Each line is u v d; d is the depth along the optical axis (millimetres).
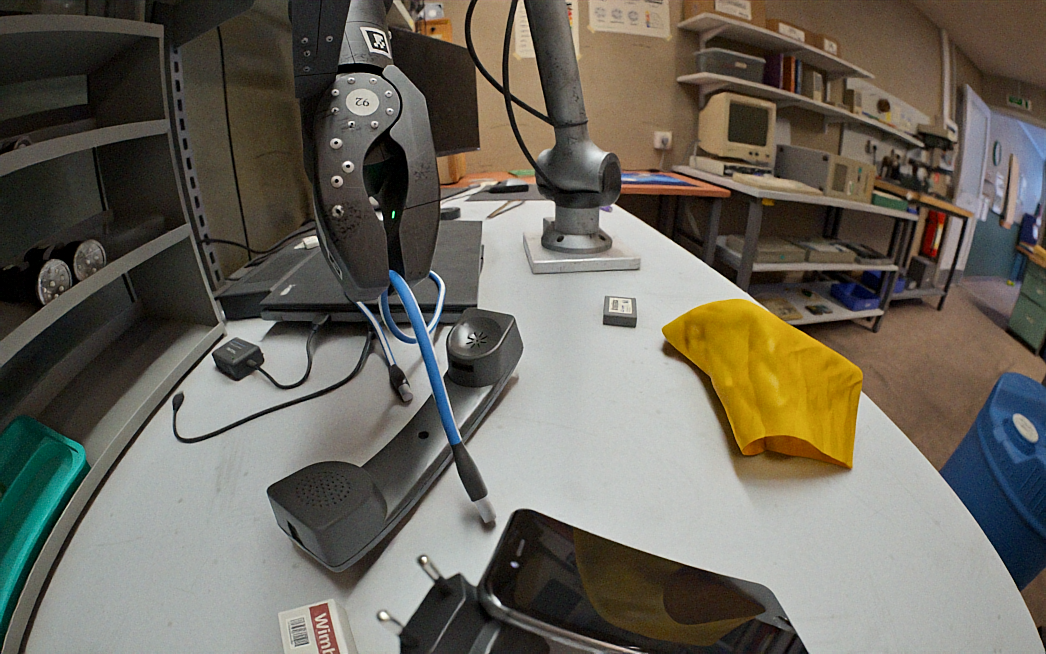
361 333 370
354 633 127
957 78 1265
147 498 172
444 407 175
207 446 224
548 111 410
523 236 597
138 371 270
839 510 157
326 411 266
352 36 173
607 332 353
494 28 1388
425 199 186
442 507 194
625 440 233
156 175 273
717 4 1130
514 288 451
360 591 147
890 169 1628
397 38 732
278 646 114
